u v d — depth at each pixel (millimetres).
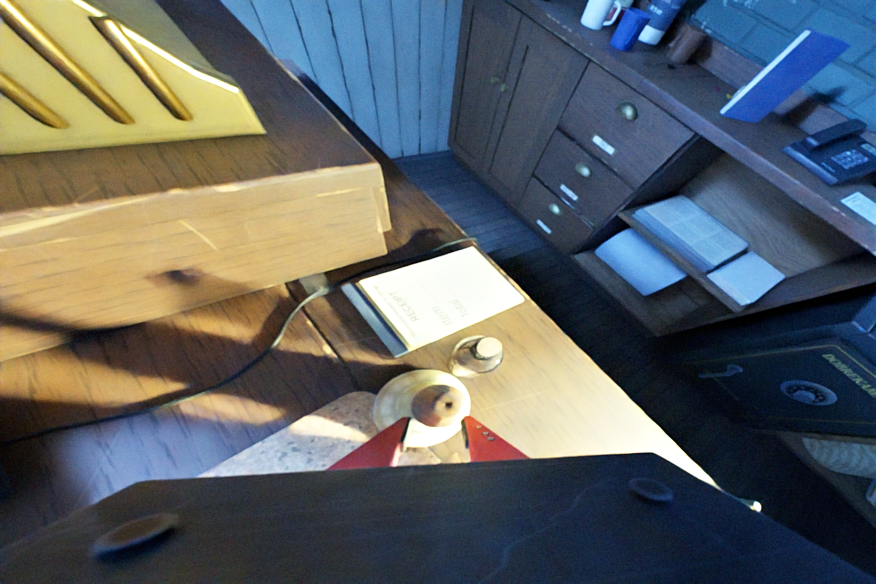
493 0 991
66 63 115
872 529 1232
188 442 198
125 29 117
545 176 1275
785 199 1018
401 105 1393
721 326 1271
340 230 236
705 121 746
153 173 147
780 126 856
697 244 1058
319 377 236
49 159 138
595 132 995
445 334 275
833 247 998
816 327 803
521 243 1579
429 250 325
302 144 181
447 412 100
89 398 197
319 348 247
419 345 263
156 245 171
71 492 175
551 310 1405
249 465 197
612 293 1418
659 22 904
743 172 1060
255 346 237
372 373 247
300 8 932
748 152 719
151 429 197
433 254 323
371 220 243
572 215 1291
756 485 1208
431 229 340
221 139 168
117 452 188
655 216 1084
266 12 904
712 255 1046
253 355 233
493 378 270
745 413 1142
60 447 183
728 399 1164
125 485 181
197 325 234
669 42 999
